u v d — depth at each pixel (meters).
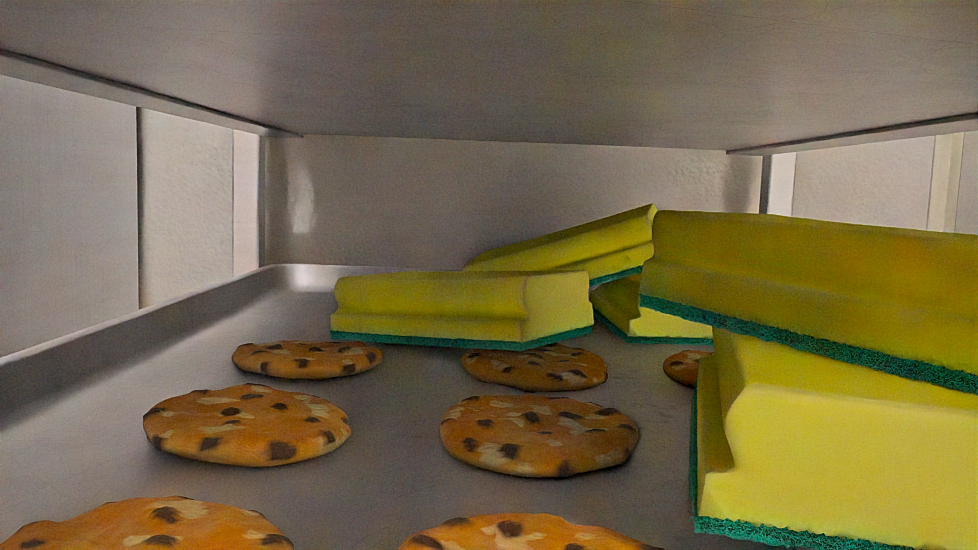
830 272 0.246
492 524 0.210
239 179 0.713
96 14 0.213
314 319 0.583
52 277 0.621
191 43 0.254
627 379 0.432
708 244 0.291
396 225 0.799
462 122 0.523
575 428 0.300
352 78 0.324
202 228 0.797
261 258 0.731
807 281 0.254
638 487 0.273
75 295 0.657
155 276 0.802
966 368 0.204
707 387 0.286
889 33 0.199
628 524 0.242
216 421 0.290
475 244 0.802
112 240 0.719
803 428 0.192
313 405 0.322
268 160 0.790
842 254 0.240
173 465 0.277
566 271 0.466
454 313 0.458
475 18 0.201
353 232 0.799
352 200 0.796
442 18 0.202
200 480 0.264
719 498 0.199
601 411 0.318
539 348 0.447
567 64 0.268
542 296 0.441
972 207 0.759
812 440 0.192
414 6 0.190
